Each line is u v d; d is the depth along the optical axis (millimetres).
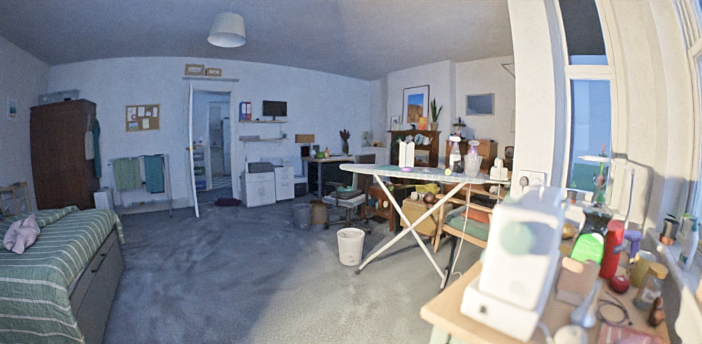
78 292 598
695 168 253
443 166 4038
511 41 2531
